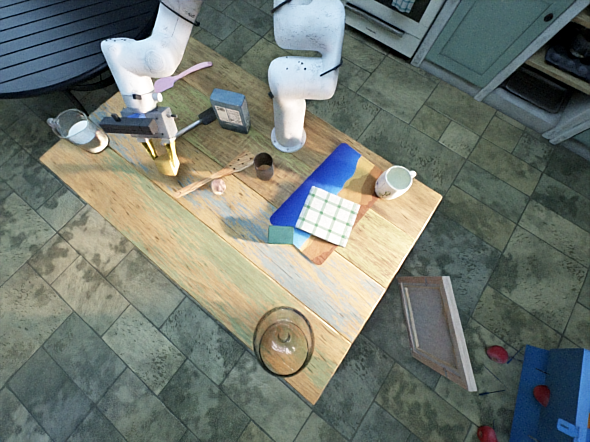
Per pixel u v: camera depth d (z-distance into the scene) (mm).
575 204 1601
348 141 861
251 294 714
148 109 591
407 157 1699
